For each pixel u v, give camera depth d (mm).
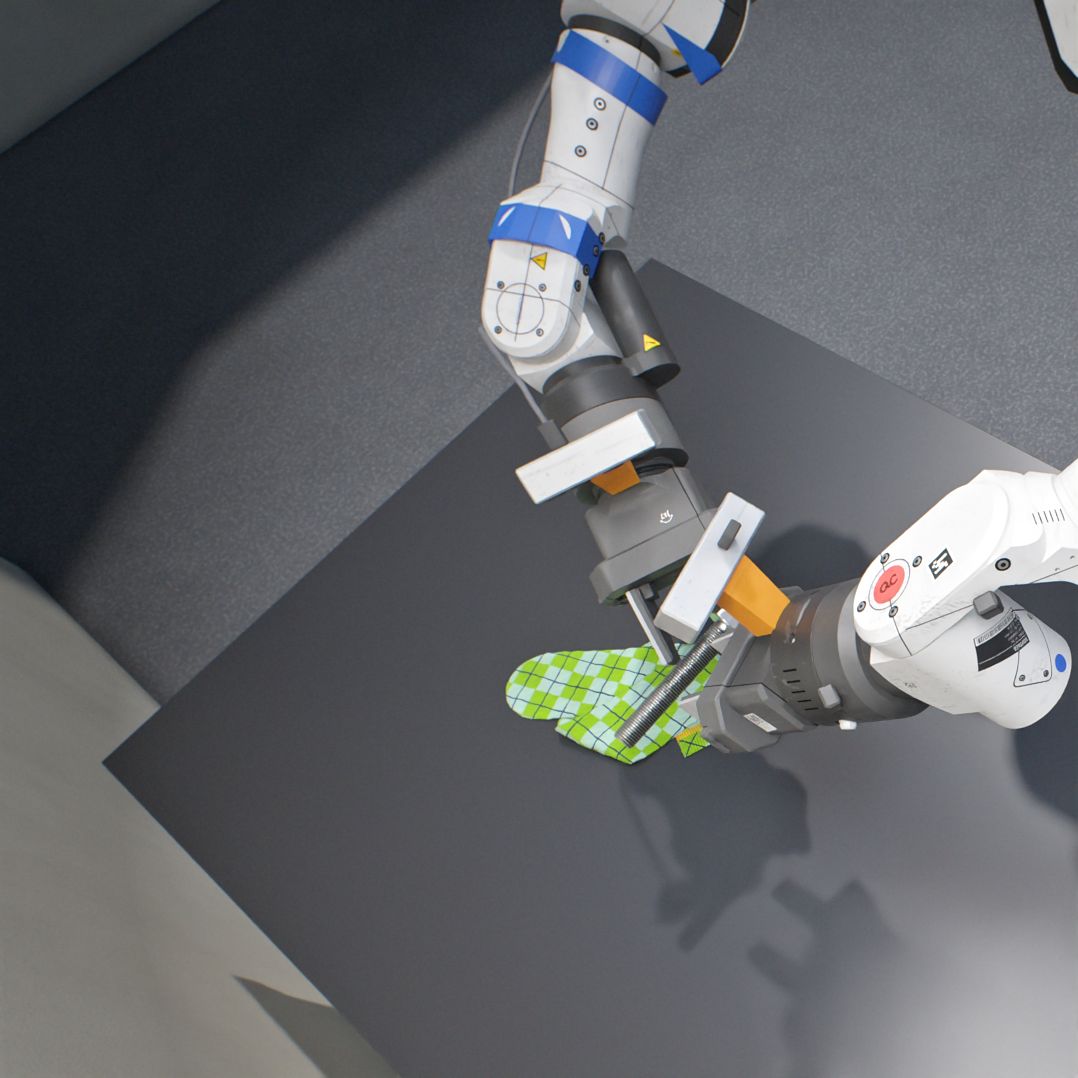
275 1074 1061
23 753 1335
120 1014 953
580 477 703
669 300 1226
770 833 923
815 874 902
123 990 994
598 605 1051
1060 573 539
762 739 701
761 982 867
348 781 999
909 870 893
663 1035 858
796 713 676
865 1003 849
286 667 1066
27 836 1136
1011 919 864
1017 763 923
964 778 923
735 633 716
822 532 1056
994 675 584
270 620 1095
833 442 1104
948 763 931
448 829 964
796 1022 850
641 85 769
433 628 1065
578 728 976
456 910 929
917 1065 824
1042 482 547
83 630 2135
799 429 1117
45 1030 851
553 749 987
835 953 870
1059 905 864
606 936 901
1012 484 544
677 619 598
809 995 858
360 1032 891
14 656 1661
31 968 916
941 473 1069
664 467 793
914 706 635
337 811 987
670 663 796
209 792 1013
